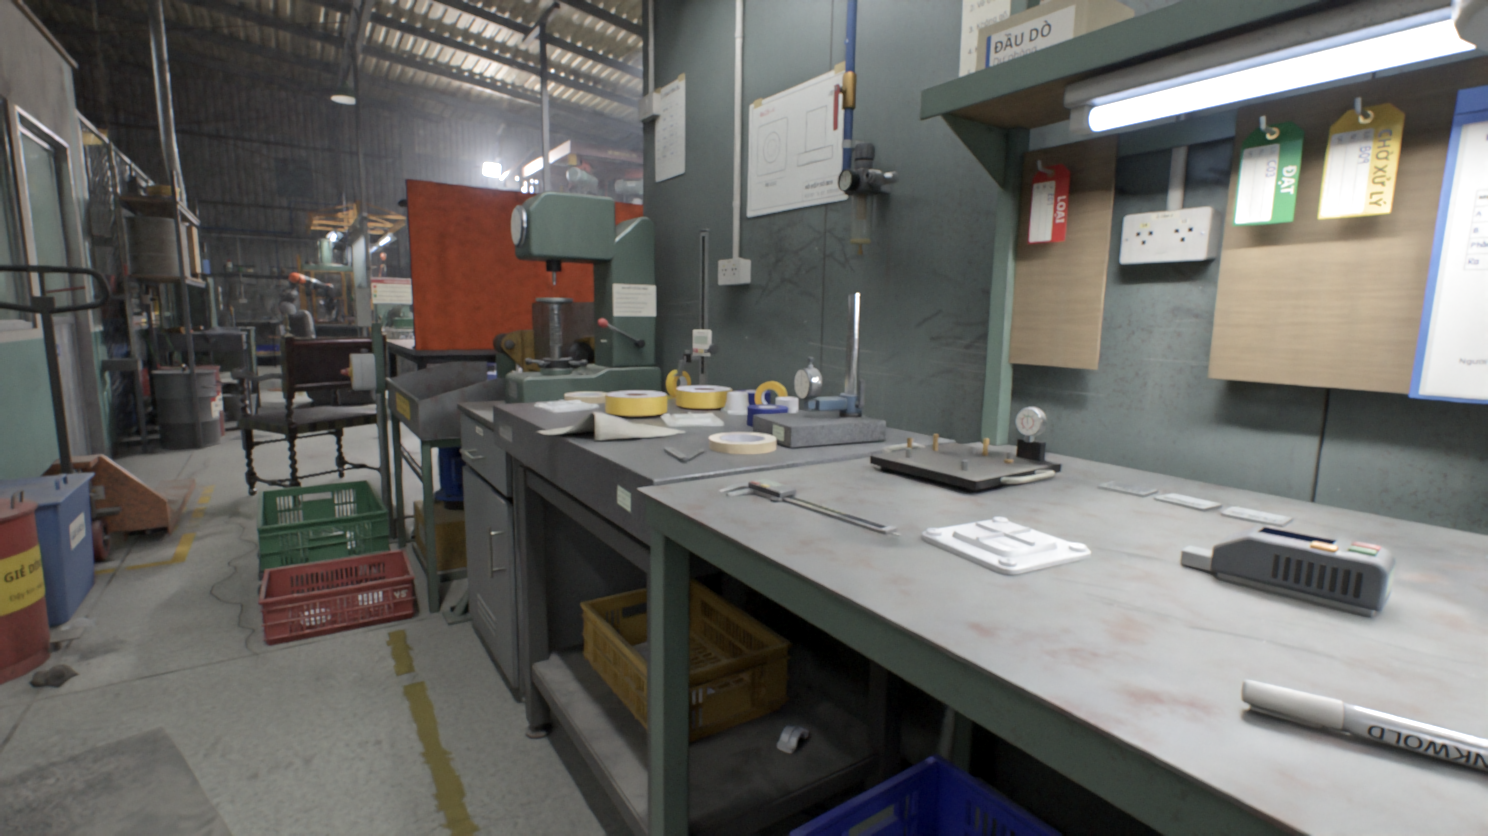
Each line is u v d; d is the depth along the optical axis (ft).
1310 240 2.807
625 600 5.797
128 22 33.239
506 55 37.199
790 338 5.977
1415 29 2.103
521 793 5.097
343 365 12.820
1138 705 1.348
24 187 11.821
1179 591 1.922
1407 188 2.555
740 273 6.354
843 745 4.643
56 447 12.350
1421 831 1.024
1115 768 1.295
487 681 6.632
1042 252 3.800
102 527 9.560
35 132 13.171
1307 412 2.960
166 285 24.096
